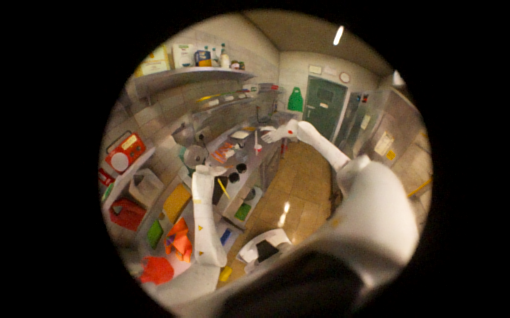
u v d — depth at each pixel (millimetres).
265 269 89
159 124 293
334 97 1315
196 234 215
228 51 316
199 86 410
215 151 922
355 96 710
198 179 314
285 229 1221
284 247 256
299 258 68
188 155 487
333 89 1175
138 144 145
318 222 1247
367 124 571
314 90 1511
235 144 1000
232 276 698
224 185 633
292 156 2257
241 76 603
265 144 992
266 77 1103
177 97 312
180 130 332
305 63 881
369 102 427
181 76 171
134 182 201
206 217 262
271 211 1412
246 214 1148
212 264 168
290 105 1904
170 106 304
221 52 284
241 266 828
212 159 844
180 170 618
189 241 335
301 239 1099
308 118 2238
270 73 1113
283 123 1486
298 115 2060
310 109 2000
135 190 192
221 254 215
